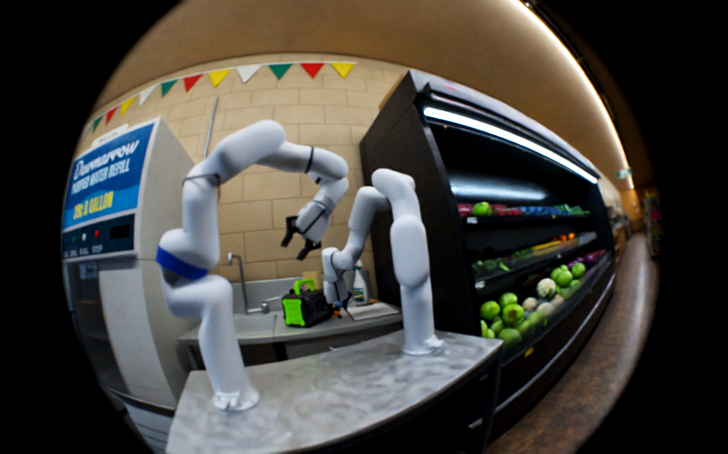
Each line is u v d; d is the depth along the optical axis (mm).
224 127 1383
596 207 2187
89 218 448
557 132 3125
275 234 1438
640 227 5938
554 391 917
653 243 1827
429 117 1059
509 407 725
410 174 1053
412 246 597
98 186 478
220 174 400
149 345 531
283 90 1558
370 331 954
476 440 678
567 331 986
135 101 1049
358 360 658
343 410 386
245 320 1174
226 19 918
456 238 795
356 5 1128
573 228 2615
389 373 545
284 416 356
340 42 1591
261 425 312
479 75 2046
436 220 903
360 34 1505
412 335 654
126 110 1008
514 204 2021
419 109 933
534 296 1574
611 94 1236
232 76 1423
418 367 553
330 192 726
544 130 1320
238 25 1049
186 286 376
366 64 1848
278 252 1431
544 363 869
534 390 834
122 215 545
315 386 500
